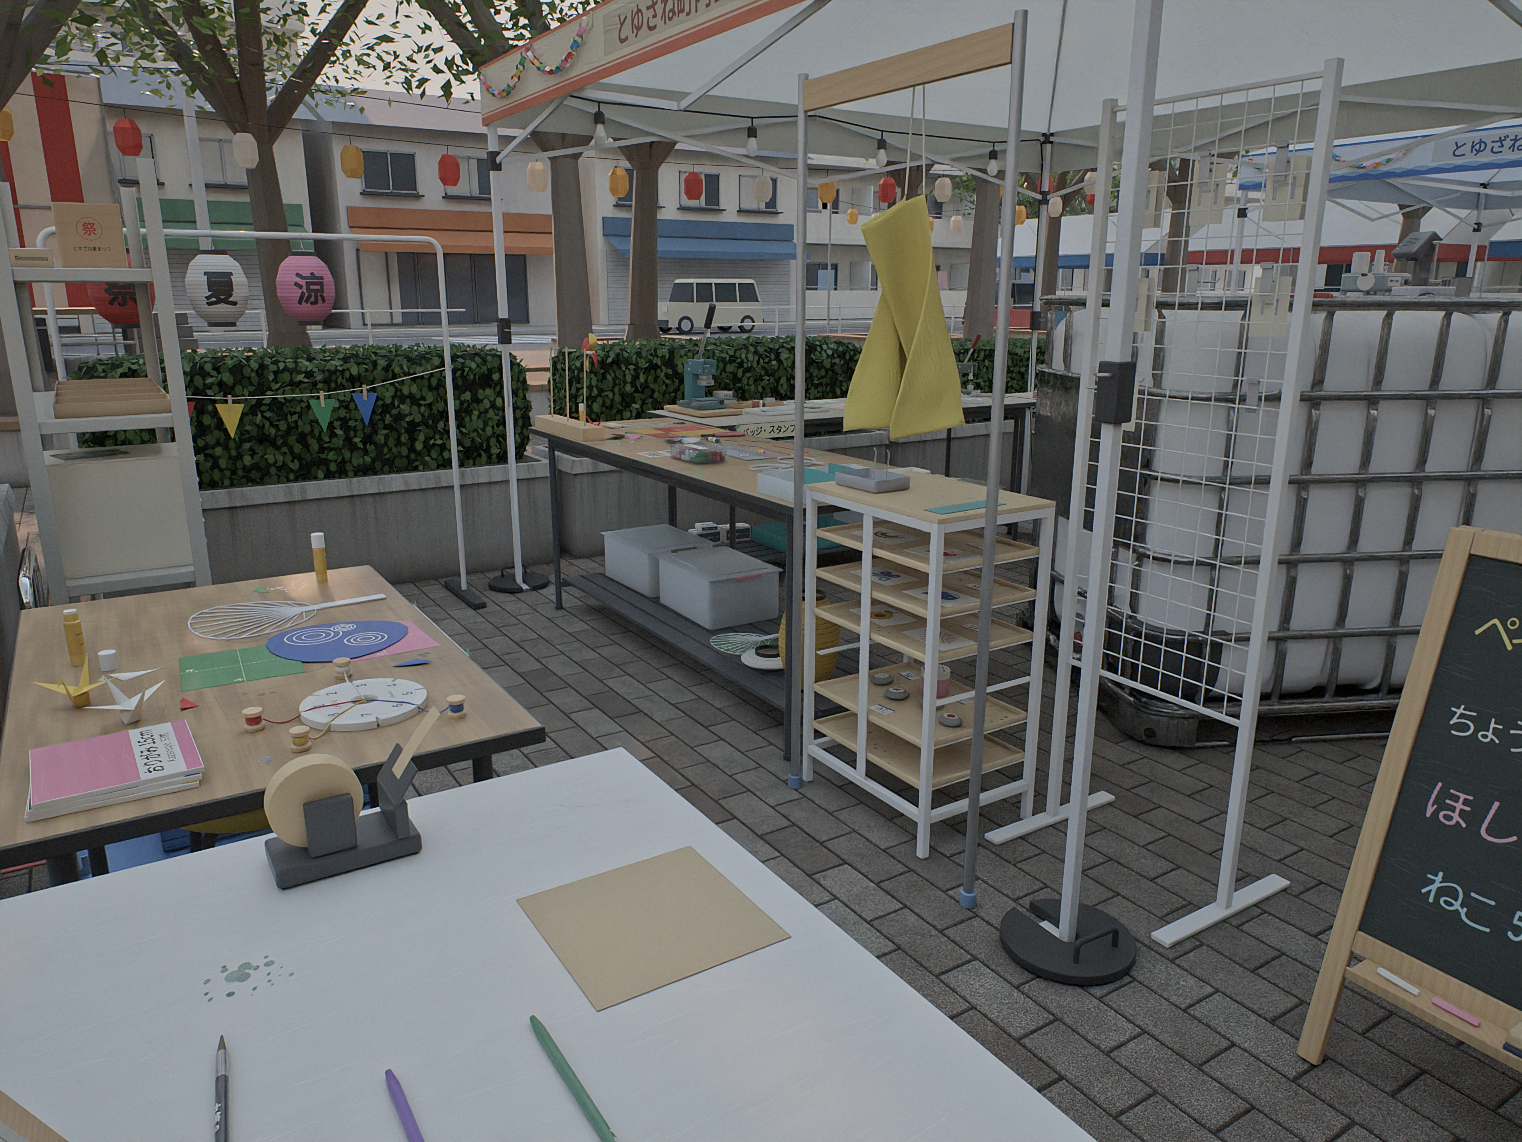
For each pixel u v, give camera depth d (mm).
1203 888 2190
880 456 5685
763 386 5272
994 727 2364
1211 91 1886
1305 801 2565
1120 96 4881
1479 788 1540
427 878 932
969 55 1806
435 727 1253
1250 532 2730
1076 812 1913
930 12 4152
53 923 865
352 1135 649
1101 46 4547
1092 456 3050
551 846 986
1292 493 2717
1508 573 1538
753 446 3486
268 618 1664
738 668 3109
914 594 2344
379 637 1568
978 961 1951
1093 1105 1607
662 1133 651
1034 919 2081
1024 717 2412
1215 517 2708
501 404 4570
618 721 3030
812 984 791
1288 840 2383
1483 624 1558
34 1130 419
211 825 1558
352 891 912
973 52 1797
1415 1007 1520
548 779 1121
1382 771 1645
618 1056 717
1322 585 2798
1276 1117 1585
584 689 3269
